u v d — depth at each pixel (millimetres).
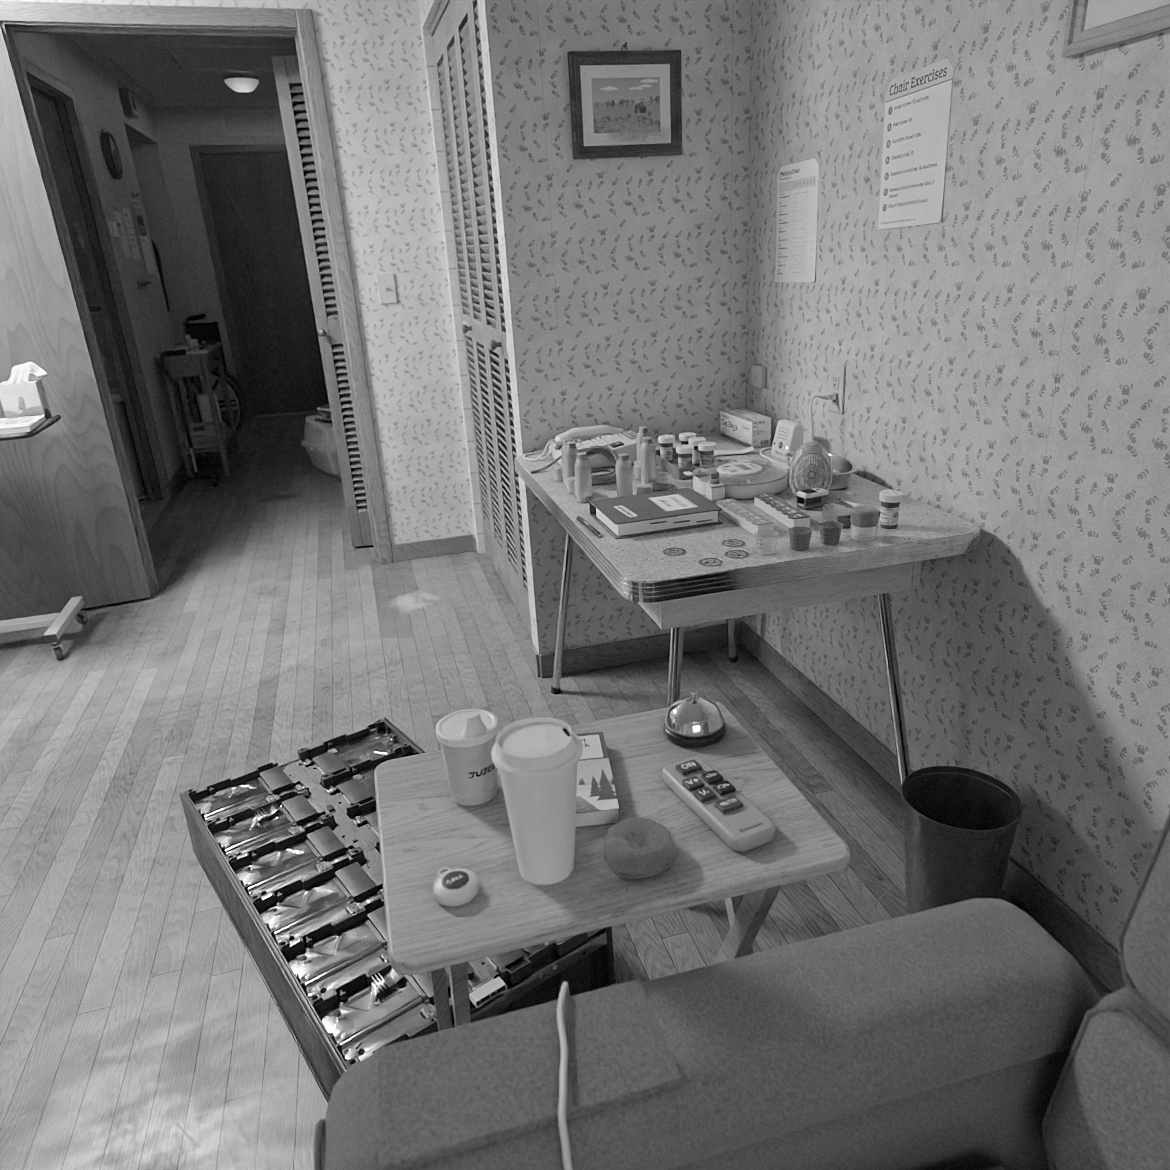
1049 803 1693
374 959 1575
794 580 1618
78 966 1797
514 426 2653
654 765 1153
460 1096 748
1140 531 1408
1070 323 1482
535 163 2342
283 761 2462
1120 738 1507
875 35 1874
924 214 1793
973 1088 848
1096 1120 765
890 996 821
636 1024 804
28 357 3274
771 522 1739
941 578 1906
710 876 950
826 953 870
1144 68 1300
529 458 2474
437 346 3730
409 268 3602
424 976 1515
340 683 2886
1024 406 1605
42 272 3214
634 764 1157
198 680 2966
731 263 2567
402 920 915
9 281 3186
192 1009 1676
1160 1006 727
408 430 3812
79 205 4646
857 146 1984
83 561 3549
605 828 1036
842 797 2169
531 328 2478
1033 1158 908
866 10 1893
